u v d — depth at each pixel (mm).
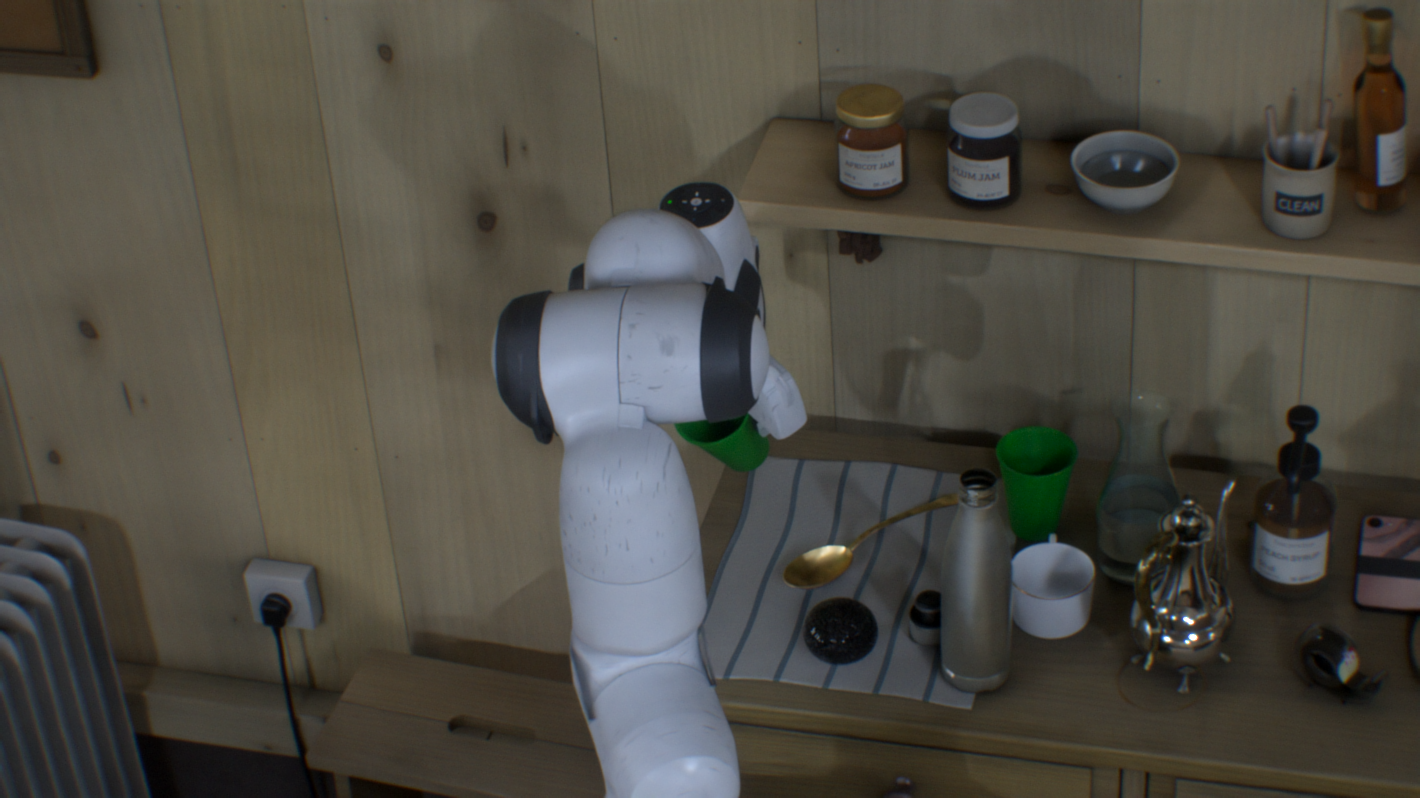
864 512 3160
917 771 2970
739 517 3166
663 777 2365
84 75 3274
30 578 3610
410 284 3376
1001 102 2924
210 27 3218
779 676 2963
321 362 3484
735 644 3005
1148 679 2929
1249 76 2940
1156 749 2850
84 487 3717
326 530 3656
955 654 2896
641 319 2299
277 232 3377
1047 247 2928
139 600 3823
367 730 3497
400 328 3421
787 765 3010
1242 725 2868
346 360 3473
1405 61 2885
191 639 3845
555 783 3410
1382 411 3155
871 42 3026
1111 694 2915
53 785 3636
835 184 3000
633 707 2412
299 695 3832
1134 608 2905
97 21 3250
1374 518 3088
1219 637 2873
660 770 2366
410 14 3143
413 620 3717
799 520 3155
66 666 3632
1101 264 3127
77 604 3691
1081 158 2951
